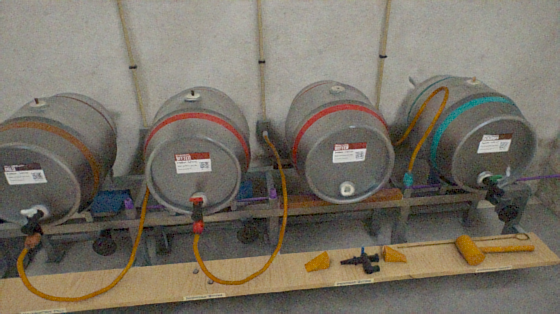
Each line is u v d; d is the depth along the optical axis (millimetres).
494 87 1966
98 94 1761
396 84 1905
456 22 1777
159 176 1371
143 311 1672
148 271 1507
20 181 1316
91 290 1428
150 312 1667
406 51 1827
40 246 2035
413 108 1702
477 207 2278
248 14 1655
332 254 1575
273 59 1768
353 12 1709
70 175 1299
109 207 1774
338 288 1769
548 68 1945
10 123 1323
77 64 1683
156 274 1493
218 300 1720
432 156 1568
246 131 1547
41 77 1691
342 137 1374
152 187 1361
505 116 1379
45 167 1304
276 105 1890
